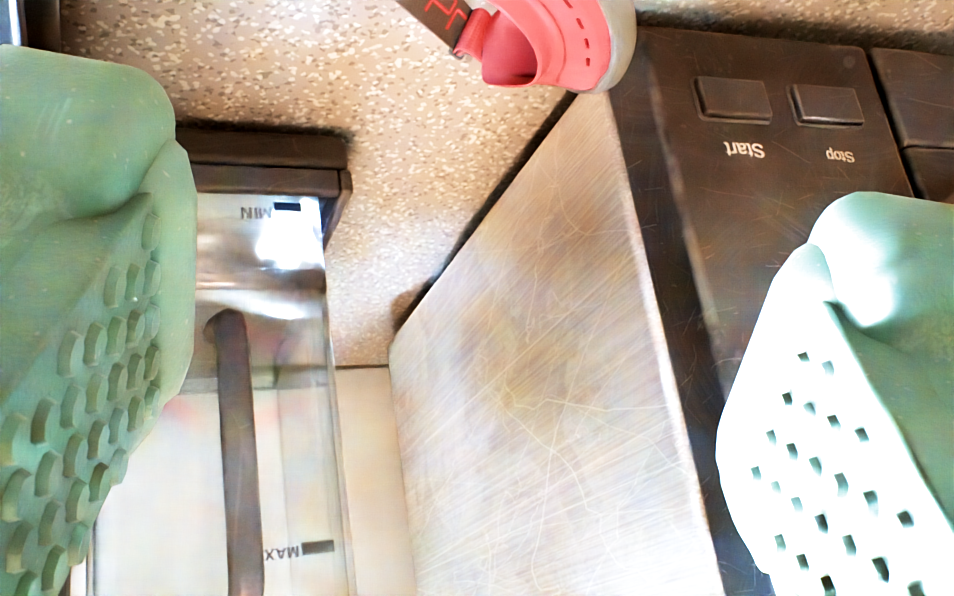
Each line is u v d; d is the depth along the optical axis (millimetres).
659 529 357
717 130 365
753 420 88
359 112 429
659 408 356
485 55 347
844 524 71
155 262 79
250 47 376
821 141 381
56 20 318
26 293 63
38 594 63
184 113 410
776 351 85
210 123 420
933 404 70
